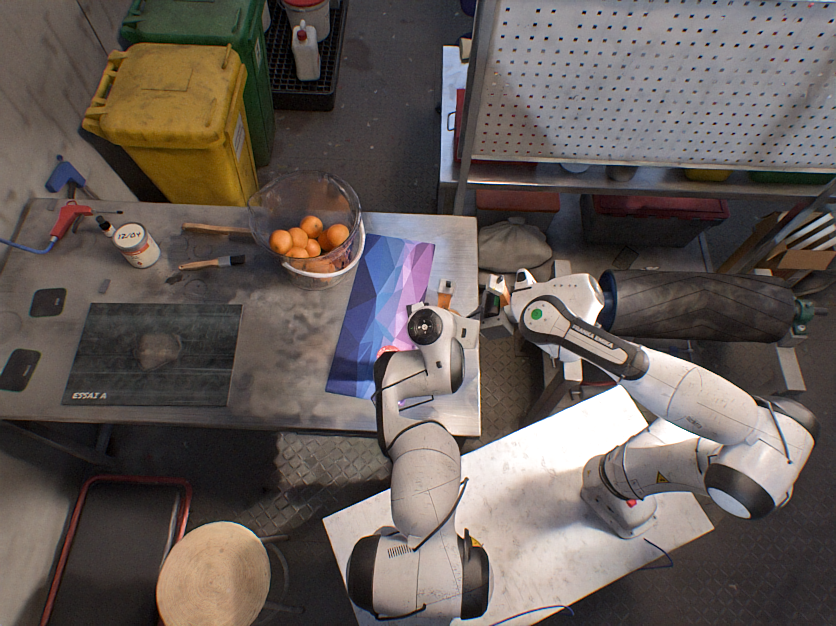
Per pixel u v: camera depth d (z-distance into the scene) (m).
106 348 1.645
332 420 1.566
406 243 1.834
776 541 2.283
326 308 1.725
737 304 1.711
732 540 2.282
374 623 1.386
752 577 2.221
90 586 2.057
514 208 2.617
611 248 2.763
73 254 1.799
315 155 3.175
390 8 3.767
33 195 1.939
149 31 2.299
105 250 1.808
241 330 1.687
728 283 1.737
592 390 2.247
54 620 2.002
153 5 2.348
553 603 1.412
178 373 1.613
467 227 1.871
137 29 2.316
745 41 1.450
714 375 0.934
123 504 2.183
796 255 2.336
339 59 3.407
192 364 1.626
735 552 2.262
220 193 2.431
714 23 1.409
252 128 2.809
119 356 1.634
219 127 2.086
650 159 1.844
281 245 1.623
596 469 1.483
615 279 1.741
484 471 1.557
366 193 3.057
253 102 2.666
